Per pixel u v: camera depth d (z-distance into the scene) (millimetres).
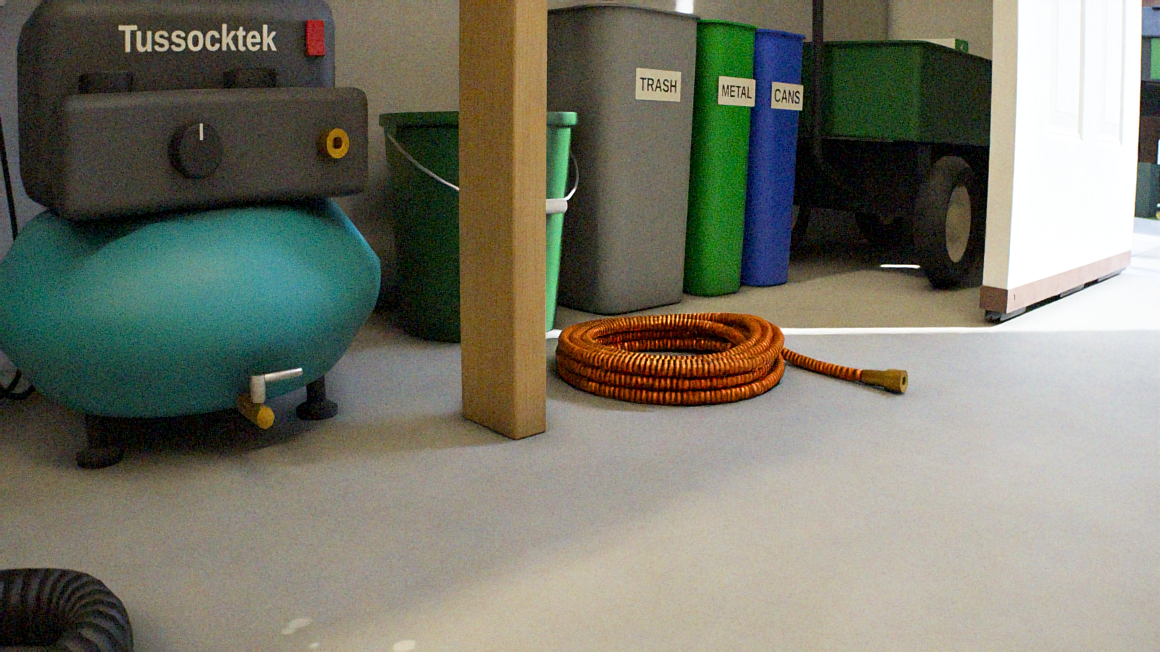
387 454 748
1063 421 844
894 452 767
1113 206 1723
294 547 571
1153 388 959
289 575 533
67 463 685
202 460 714
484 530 611
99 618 390
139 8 665
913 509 646
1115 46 1640
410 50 1325
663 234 1363
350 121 745
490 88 760
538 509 648
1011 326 1293
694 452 768
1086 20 1466
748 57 1445
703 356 922
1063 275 1482
